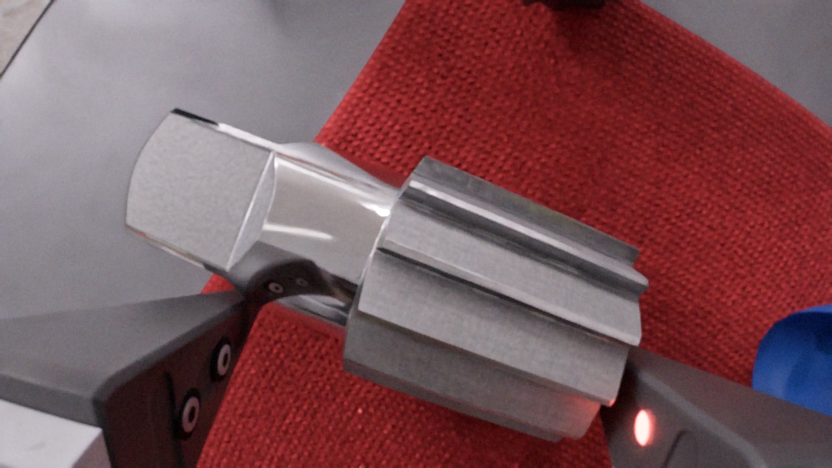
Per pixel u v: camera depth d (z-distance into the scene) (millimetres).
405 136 116
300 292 81
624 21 111
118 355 52
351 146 117
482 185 88
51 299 126
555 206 115
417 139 116
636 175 114
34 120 124
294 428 123
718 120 111
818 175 110
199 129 84
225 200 83
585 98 113
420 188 78
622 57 112
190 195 83
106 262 124
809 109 110
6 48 123
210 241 83
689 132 112
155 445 56
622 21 111
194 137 84
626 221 114
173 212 83
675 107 112
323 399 122
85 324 60
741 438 52
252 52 119
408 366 80
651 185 114
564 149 114
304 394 122
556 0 104
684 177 113
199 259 83
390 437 121
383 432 121
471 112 115
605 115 113
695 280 114
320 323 85
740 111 110
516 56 113
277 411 123
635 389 79
